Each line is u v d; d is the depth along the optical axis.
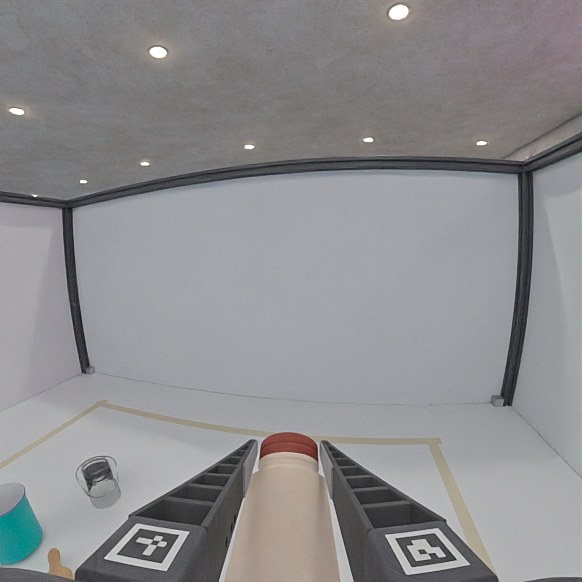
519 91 1.152
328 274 0.772
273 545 0.102
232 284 0.832
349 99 1.466
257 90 1.361
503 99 1.257
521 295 0.643
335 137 2.070
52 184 2.525
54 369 0.875
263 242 0.794
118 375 0.992
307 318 0.803
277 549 0.100
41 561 0.288
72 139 1.624
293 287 0.797
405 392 0.779
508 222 0.648
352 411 0.772
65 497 0.414
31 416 0.663
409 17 0.797
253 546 0.104
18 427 0.603
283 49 1.022
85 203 0.875
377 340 0.773
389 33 0.895
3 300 0.695
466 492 0.431
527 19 0.704
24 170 1.983
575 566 0.255
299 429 0.698
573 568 0.254
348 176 0.720
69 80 1.014
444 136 1.891
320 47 1.009
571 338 0.477
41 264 0.830
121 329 0.950
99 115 1.391
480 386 0.730
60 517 0.370
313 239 0.765
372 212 0.723
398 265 0.731
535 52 0.854
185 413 0.768
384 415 0.738
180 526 0.059
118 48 0.887
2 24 0.631
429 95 1.342
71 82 1.032
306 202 0.753
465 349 0.725
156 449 0.596
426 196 0.686
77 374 0.980
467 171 0.651
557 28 0.709
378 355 0.779
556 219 0.519
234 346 0.863
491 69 1.024
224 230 0.811
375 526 0.072
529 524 0.336
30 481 0.434
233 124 1.783
